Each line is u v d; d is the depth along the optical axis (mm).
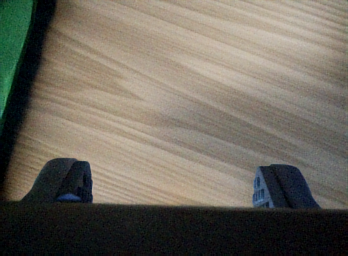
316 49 205
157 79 224
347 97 206
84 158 242
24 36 215
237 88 216
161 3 217
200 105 222
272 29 207
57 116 241
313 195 218
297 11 203
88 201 150
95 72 231
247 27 210
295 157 216
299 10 203
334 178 214
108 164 239
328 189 216
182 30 217
